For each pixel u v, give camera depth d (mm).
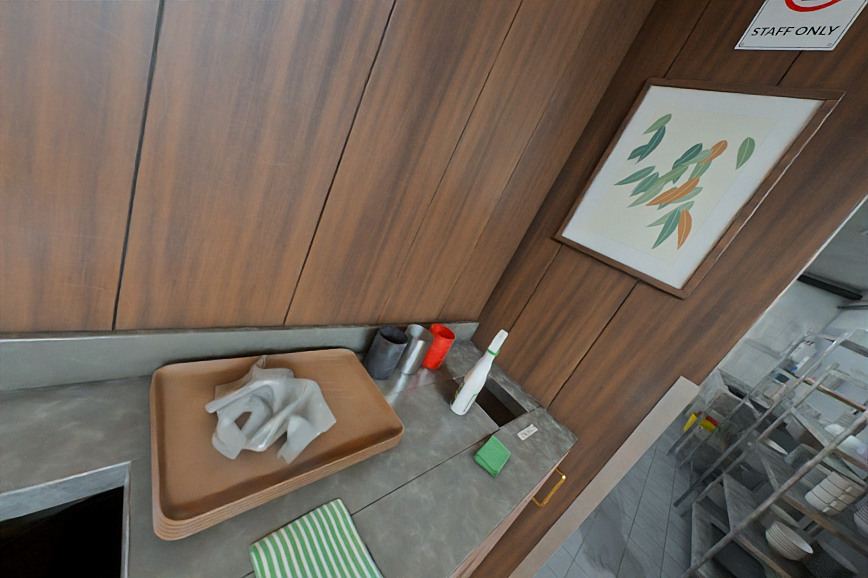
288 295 699
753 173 805
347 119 585
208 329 613
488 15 659
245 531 431
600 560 1699
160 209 477
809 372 2056
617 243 1008
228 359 625
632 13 963
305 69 503
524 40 752
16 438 412
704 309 853
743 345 4664
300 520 469
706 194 866
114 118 400
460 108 735
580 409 1044
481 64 710
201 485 427
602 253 1036
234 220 551
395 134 663
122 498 576
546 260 1178
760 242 791
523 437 909
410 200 782
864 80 701
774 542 1591
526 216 1185
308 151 570
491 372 1195
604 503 2129
